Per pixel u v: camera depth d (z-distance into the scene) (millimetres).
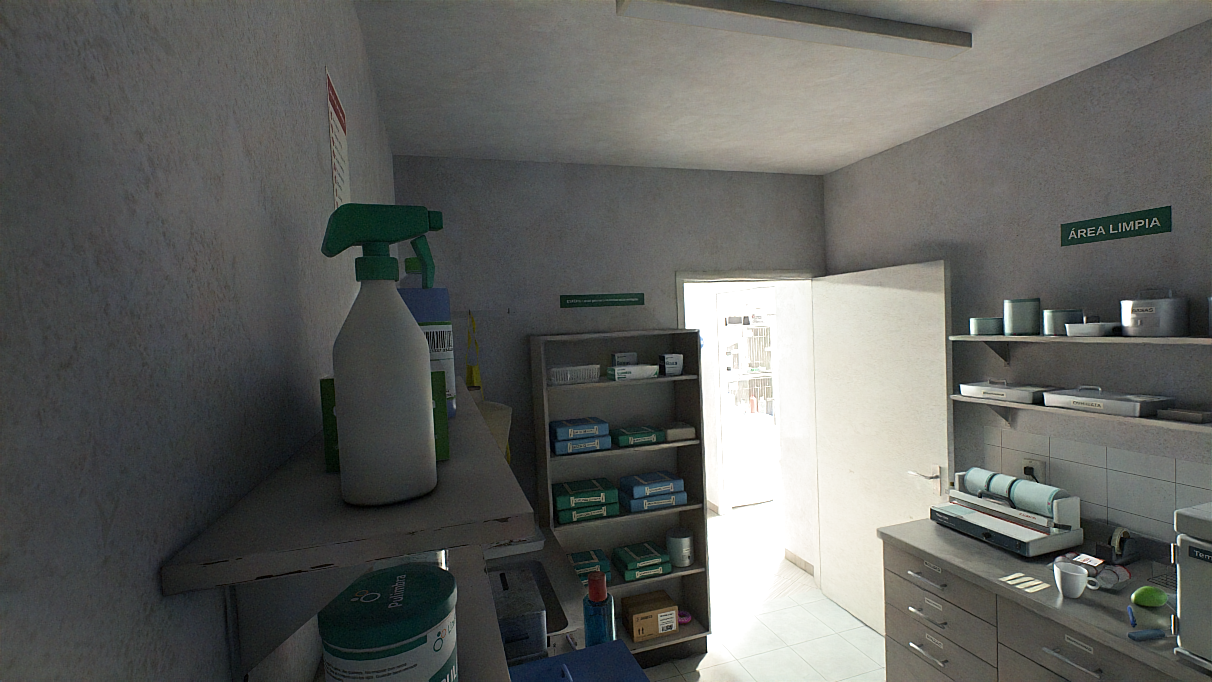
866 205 3100
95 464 258
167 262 340
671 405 3130
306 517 378
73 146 256
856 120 2472
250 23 536
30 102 229
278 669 507
